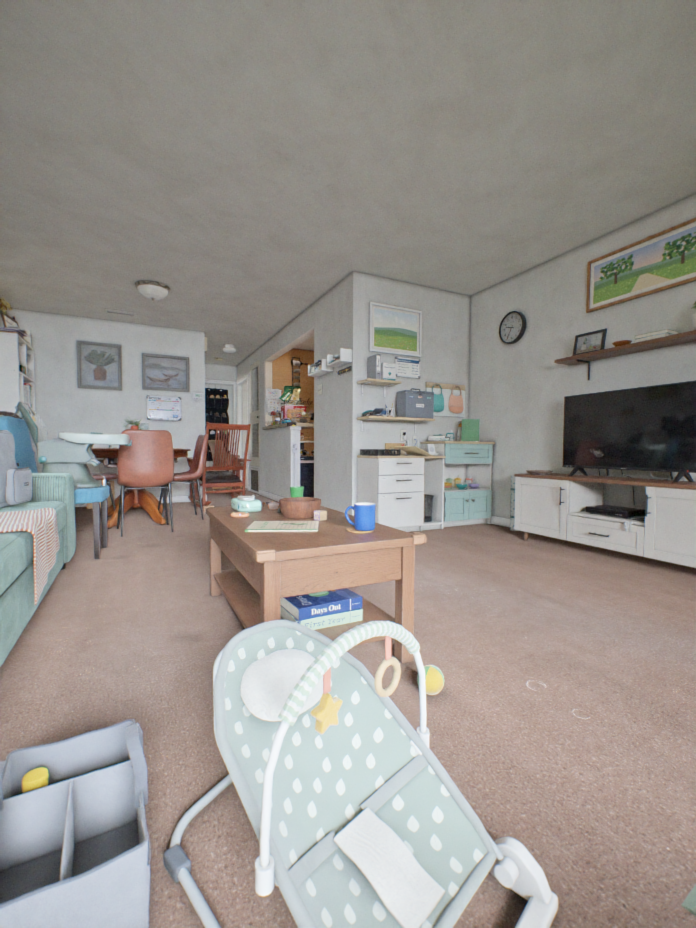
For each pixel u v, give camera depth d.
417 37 1.740
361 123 2.200
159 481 3.823
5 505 2.138
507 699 1.302
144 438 3.685
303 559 1.341
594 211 2.996
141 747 0.857
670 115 2.137
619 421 3.033
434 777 0.806
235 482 5.650
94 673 1.440
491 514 4.426
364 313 4.088
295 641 0.935
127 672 1.447
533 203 2.903
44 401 5.325
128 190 2.781
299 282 4.297
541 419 3.865
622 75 1.911
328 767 0.798
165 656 1.560
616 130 2.238
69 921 0.606
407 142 2.334
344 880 0.660
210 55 1.824
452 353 4.579
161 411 5.915
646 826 0.863
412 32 1.719
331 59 1.840
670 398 2.742
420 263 3.845
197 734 1.135
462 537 3.721
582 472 3.359
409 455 4.231
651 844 0.824
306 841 0.685
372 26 1.695
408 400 4.070
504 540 3.606
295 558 1.298
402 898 0.641
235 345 6.919
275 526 1.656
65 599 2.143
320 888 0.630
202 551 3.163
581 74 1.907
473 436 4.386
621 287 3.204
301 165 2.527
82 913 0.614
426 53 1.810
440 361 4.512
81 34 1.734
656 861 0.790
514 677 1.428
